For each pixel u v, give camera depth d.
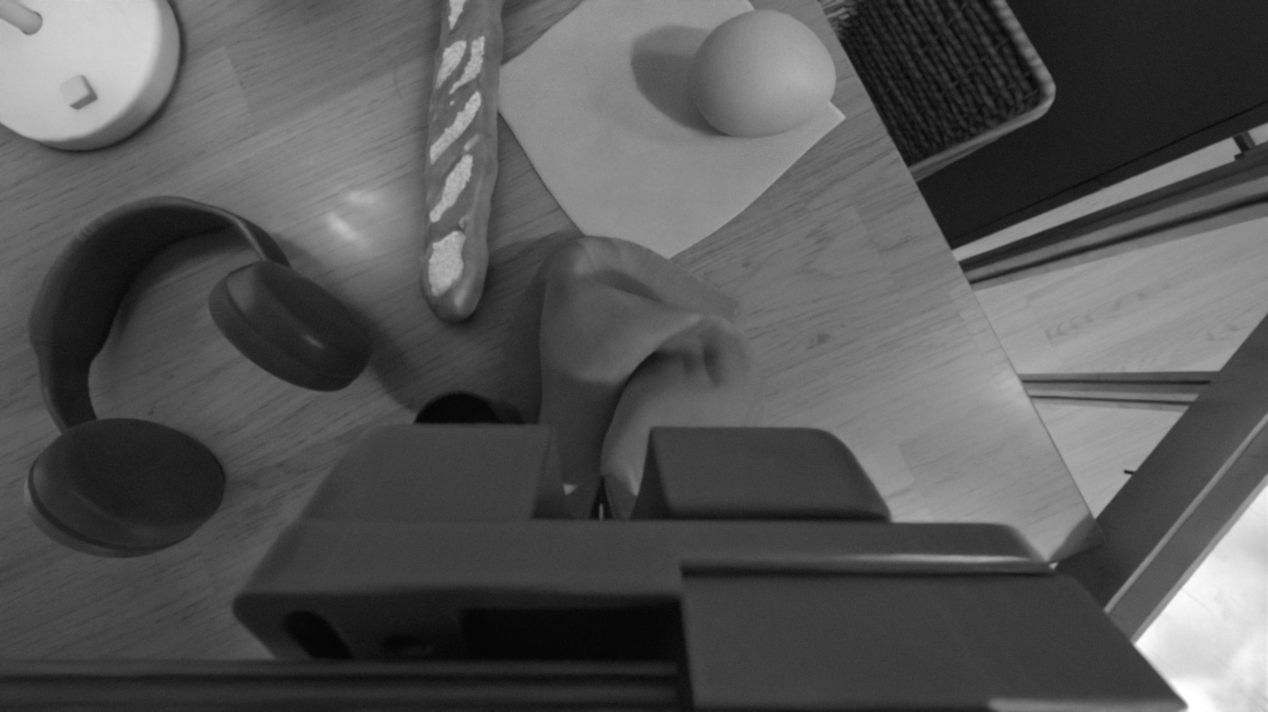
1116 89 0.491
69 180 0.289
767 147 0.262
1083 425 0.937
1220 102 0.424
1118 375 0.627
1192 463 0.239
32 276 0.286
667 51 0.270
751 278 0.258
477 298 0.256
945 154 0.500
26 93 0.274
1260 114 0.404
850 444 0.248
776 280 0.257
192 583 0.265
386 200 0.275
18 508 0.275
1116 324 0.947
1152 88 0.464
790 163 0.260
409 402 0.265
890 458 0.246
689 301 0.258
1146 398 0.583
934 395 0.247
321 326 0.215
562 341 0.195
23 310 0.285
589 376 0.187
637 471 0.148
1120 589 0.226
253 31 0.289
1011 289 0.965
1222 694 0.202
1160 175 0.964
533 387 0.254
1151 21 0.444
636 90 0.270
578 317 0.194
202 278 0.279
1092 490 0.926
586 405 0.187
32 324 0.243
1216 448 0.235
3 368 0.283
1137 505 0.246
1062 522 0.239
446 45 0.251
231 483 0.268
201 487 0.245
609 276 0.249
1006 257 0.560
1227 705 0.202
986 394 0.246
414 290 0.270
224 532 0.266
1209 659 0.204
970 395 0.246
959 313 0.250
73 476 0.202
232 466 0.269
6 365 0.283
